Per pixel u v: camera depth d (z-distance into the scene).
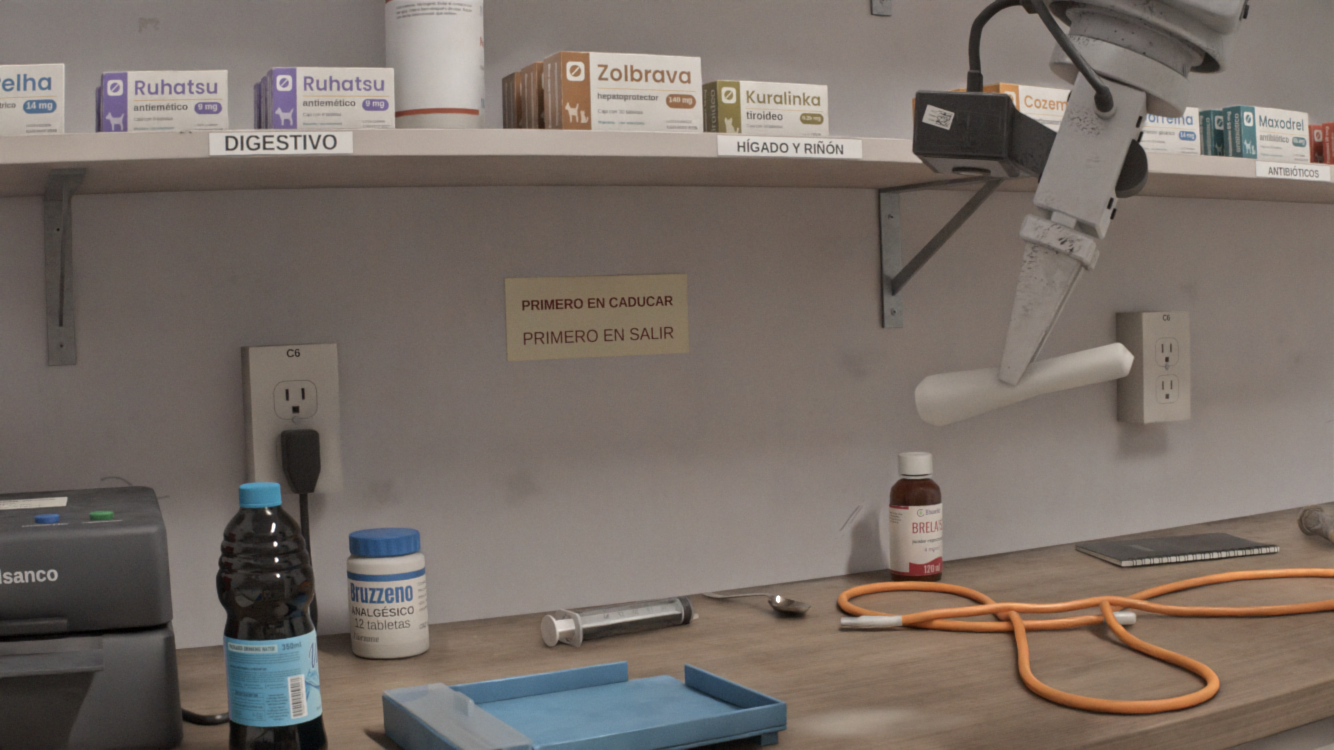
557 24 1.262
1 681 0.827
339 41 1.183
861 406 1.406
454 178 1.148
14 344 1.084
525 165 1.063
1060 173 0.681
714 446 1.343
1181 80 0.673
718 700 0.929
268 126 0.953
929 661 1.053
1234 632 1.080
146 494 1.003
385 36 1.199
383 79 0.973
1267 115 1.317
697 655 1.101
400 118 1.076
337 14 1.180
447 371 1.235
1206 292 1.596
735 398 1.349
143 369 1.129
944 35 1.431
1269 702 0.903
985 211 1.459
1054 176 0.682
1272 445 1.654
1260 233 1.632
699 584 1.342
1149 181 1.331
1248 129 1.304
